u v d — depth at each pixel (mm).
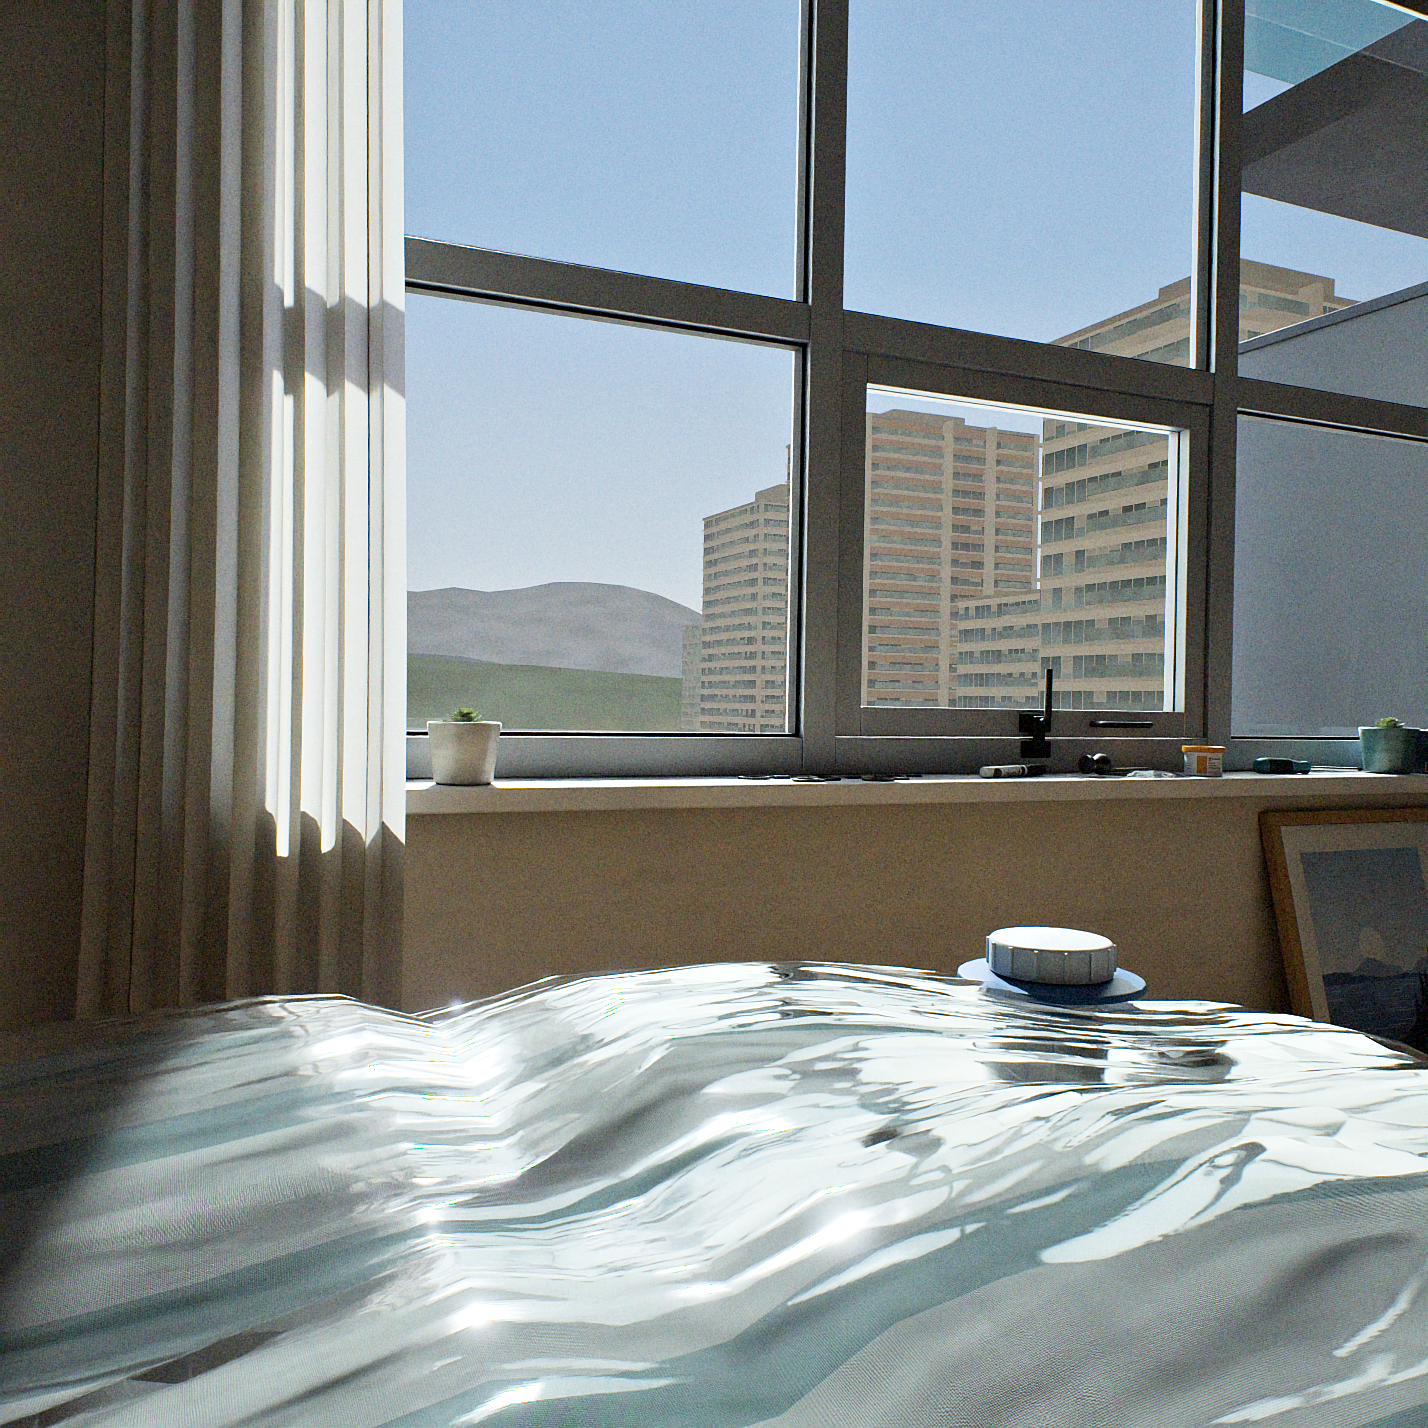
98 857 1207
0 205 1251
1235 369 2116
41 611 1269
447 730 1431
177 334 1254
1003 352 1916
